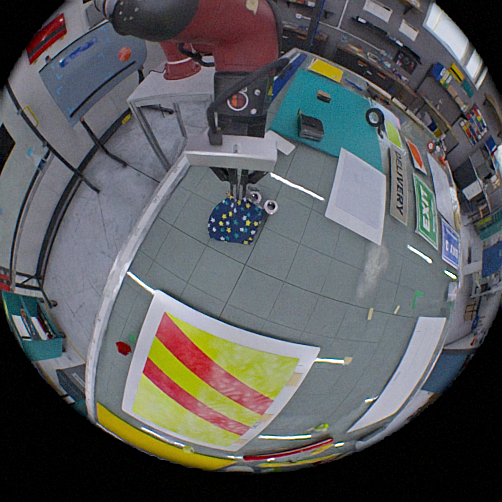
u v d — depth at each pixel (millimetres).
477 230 1496
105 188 1328
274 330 314
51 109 607
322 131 485
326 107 613
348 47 1510
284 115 557
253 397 217
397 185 485
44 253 891
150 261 352
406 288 353
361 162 508
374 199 455
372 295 350
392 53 1265
